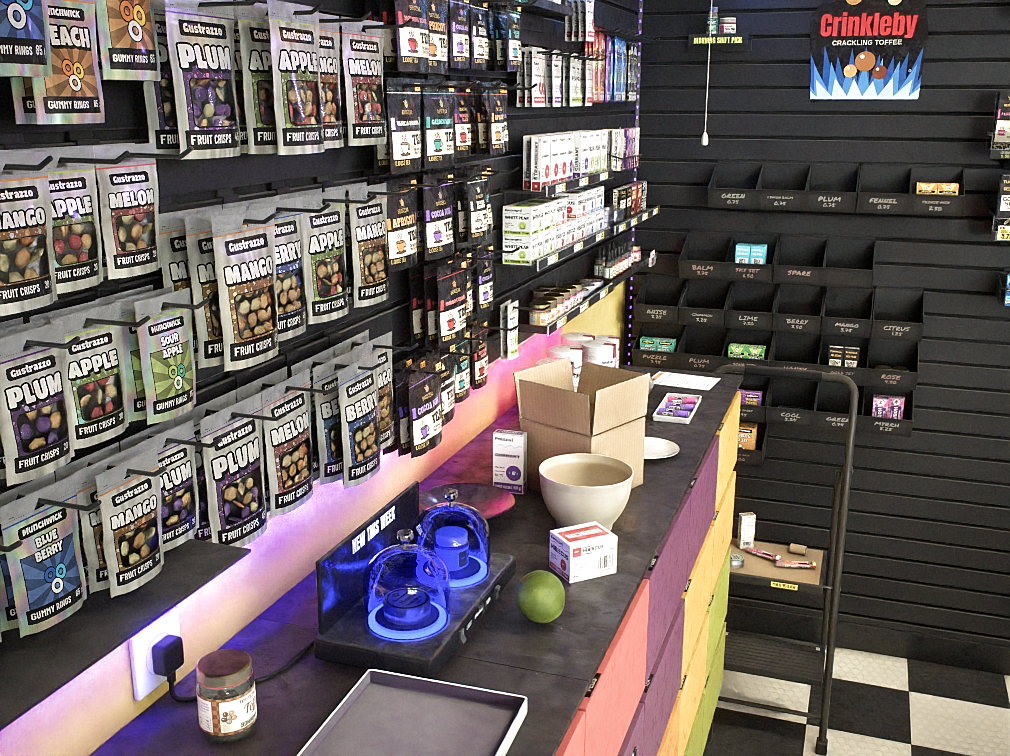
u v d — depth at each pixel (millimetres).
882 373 3139
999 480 3258
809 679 2931
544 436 1888
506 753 1157
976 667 3426
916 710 3203
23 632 943
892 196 3005
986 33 2981
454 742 1170
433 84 1569
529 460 1926
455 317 1794
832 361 3211
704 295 3426
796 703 3239
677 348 3359
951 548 3361
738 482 3550
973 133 3041
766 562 3108
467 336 1965
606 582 1568
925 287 3191
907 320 3230
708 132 3296
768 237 3310
